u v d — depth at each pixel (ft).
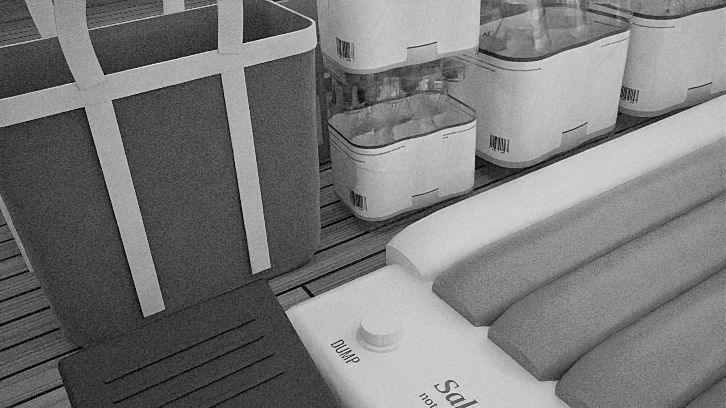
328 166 3.707
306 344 2.307
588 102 3.460
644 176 2.890
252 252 2.683
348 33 2.631
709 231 2.492
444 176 3.127
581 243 2.502
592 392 1.934
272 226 2.695
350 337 2.295
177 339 1.987
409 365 2.170
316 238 2.870
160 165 2.306
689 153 3.162
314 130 2.616
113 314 2.474
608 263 2.369
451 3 2.716
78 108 2.064
